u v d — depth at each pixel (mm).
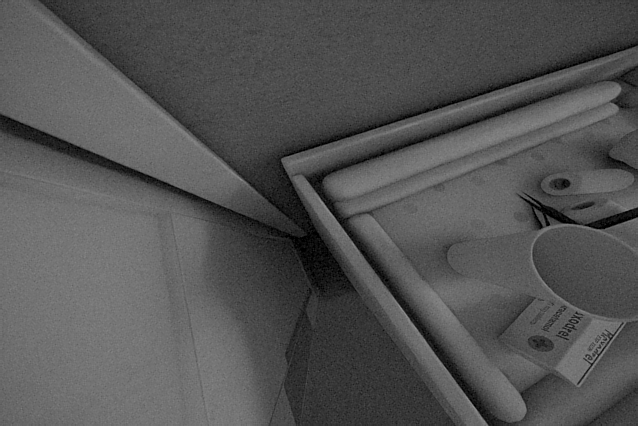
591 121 315
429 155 245
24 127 112
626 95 363
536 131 297
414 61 174
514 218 254
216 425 135
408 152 246
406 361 871
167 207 196
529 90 282
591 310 126
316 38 122
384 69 169
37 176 107
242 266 292
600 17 222
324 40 125
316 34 120
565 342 159
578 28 226
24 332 84
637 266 129
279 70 133
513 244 148
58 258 106
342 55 140
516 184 276
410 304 198
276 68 130
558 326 173
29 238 99
